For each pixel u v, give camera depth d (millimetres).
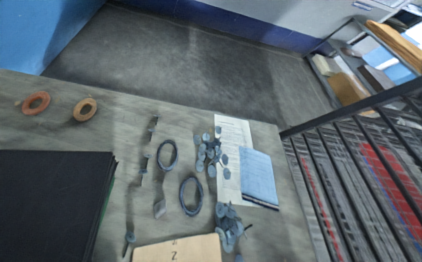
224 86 1801
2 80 687
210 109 1563
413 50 1614
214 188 638
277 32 2453
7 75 705
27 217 327
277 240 586
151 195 574
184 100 1551
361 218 580
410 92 550
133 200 553
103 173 402
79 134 635
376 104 620
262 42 2618
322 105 2029
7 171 361
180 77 1719
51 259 303
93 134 647
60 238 321
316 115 1888
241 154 749
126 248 475
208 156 707
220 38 2387
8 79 696
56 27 1372
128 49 1778
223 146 754
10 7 926
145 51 1826
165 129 735
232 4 2186
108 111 720
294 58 2574
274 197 666
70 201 357
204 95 1651
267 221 614
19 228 316
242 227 562
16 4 957
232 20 2367
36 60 1255
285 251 572
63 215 341
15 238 307
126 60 1675
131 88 1485
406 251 475
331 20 2233
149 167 626
